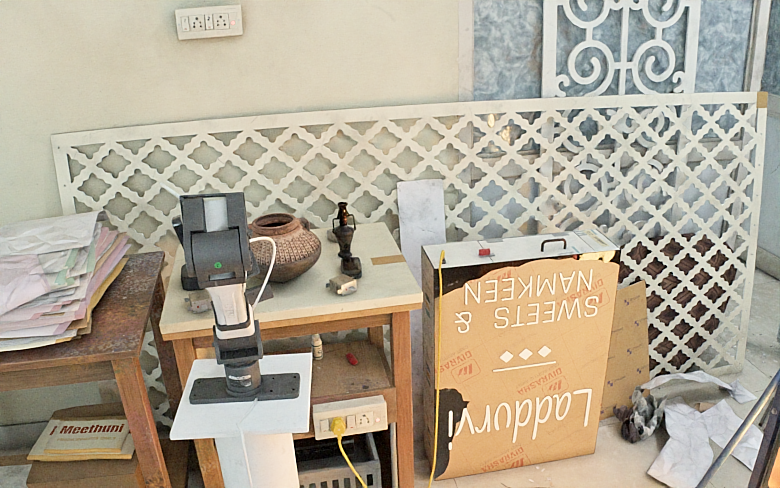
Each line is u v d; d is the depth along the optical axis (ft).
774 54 10.289
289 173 6.687
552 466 7.047
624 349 7.724
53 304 4.456
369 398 5.485
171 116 6.355
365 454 7.023
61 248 4.944
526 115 7.310
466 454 6.831
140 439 4.963
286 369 4.142
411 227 7.034
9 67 5.804
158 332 6.331
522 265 6.049
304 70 6.480
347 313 5.113
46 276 4.571
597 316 6.447
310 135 6.627
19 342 4.454
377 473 6.171
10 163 6.146
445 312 6.089
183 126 6.363
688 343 8.277
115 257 5.510
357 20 6.403
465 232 7.592
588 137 7.589
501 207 7.221
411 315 7.219
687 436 7.124
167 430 7.699
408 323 5.357
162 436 7.605
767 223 11.051
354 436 7.327
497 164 7.084
